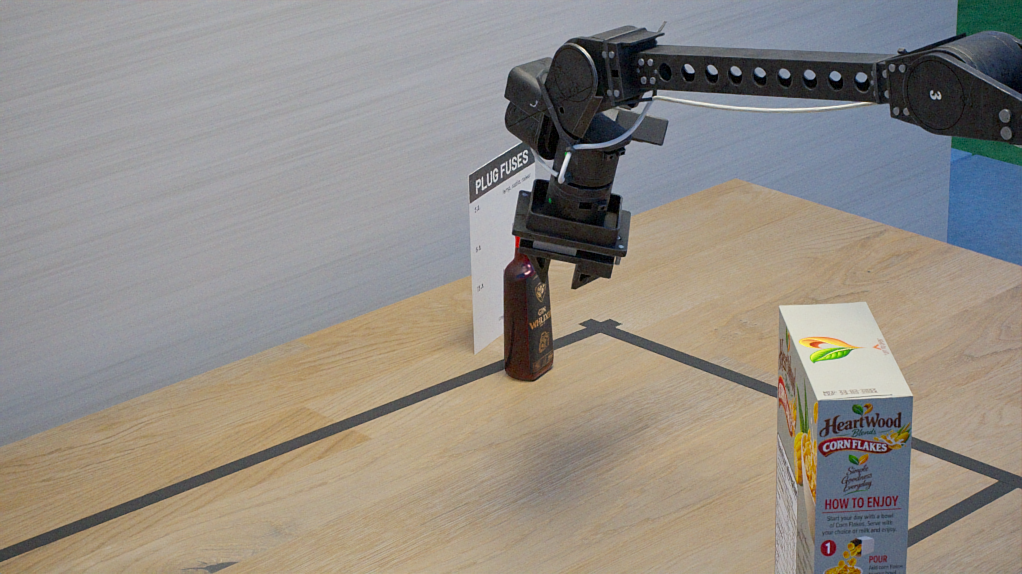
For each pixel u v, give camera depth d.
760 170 3.384
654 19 3.145
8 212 2.510
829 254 2.927
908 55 1.850
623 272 2.890
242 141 2.708
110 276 2.626
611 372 2.624
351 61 2.792
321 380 2.624
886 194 3.614
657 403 2.548
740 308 2.779
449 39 2.894
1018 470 2.384
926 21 3.572
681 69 2.057
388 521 2.318
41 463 2.453
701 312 2.771
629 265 2.910
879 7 3.482
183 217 2.676
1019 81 1.840
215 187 2.698
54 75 2.507
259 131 2.722
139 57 2.578
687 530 2.286
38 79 2.494
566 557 2.244
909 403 1.804
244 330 2.783
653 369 2.629
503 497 2.358
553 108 2.149
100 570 2.243
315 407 2.560
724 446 2.450
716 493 2.355
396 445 2.471
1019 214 5.378
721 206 3.089
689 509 2.326
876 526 1.842
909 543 2.252
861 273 2.868
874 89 1.902
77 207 2.571
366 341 2.718
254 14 2.673
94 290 2.615
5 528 2.325
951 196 5.494
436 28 2.874
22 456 2.469
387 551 2.263
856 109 3.506
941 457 2.414
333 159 2.812
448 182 2.955
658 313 2.772
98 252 2.606
